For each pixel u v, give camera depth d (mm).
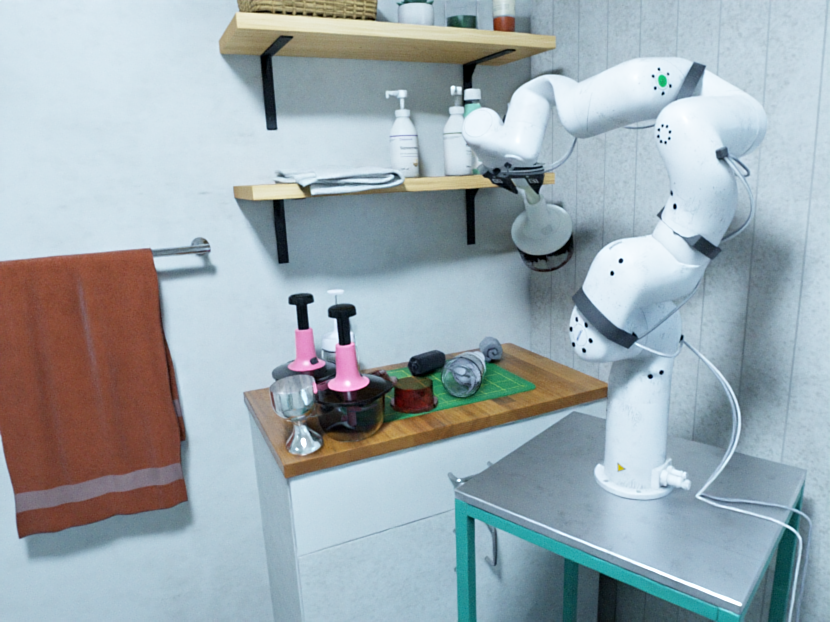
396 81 1459
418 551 1238
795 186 1005
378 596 1215
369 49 1297
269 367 1456
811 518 1055
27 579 1300
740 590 708
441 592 1287
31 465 1188
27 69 1128
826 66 931
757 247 1085
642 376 891
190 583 1470
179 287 1329
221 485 1459
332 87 1394
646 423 901
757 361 1116
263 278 1408
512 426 1285
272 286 1421
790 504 884
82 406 1210
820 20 928
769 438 1113
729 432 1193
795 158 998
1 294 1109
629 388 899
